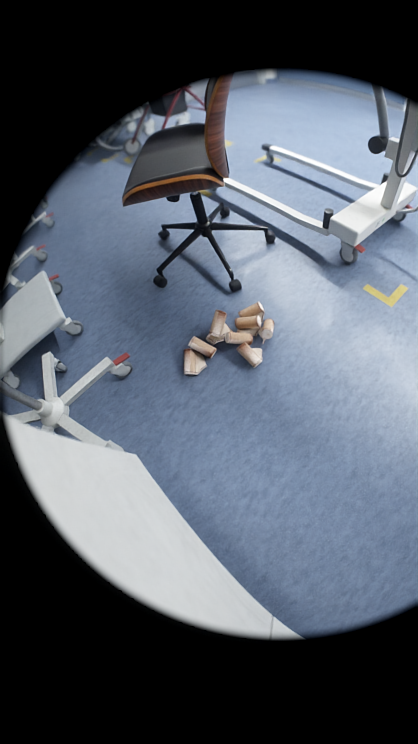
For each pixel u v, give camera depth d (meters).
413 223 1.396
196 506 0.753
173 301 1.139
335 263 1.235
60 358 1.009
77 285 1.213
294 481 0.787
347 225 1.046
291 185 1.592
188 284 1.186
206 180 0.731
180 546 0.513
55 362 0.896
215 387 0.940
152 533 0.467
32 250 1.220
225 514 0.743
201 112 2.522
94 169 1.930
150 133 2.193
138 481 0.604
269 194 1.541
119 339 1.048
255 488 0.778
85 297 1.170
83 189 1.744
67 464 0.403
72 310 1.134
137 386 0.945
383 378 0.946
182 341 1.037
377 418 0.876
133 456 0.700
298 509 0.748
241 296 1.144
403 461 0.806
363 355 0.993
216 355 1.004
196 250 1.299
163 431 0.865
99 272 1.251
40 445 0.368
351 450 0.828
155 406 0.908
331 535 0.711
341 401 0.907
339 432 0.856
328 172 1.480
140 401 0.917
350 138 2.004
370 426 0.864
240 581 0.653
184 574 0.432
